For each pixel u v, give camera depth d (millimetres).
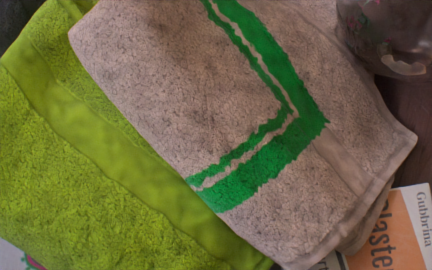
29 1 398
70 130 332
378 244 362
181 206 335
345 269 356
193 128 325
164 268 324
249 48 367
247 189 328
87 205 317
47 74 345
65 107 339
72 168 324
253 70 362
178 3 352
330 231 338
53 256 313
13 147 320
